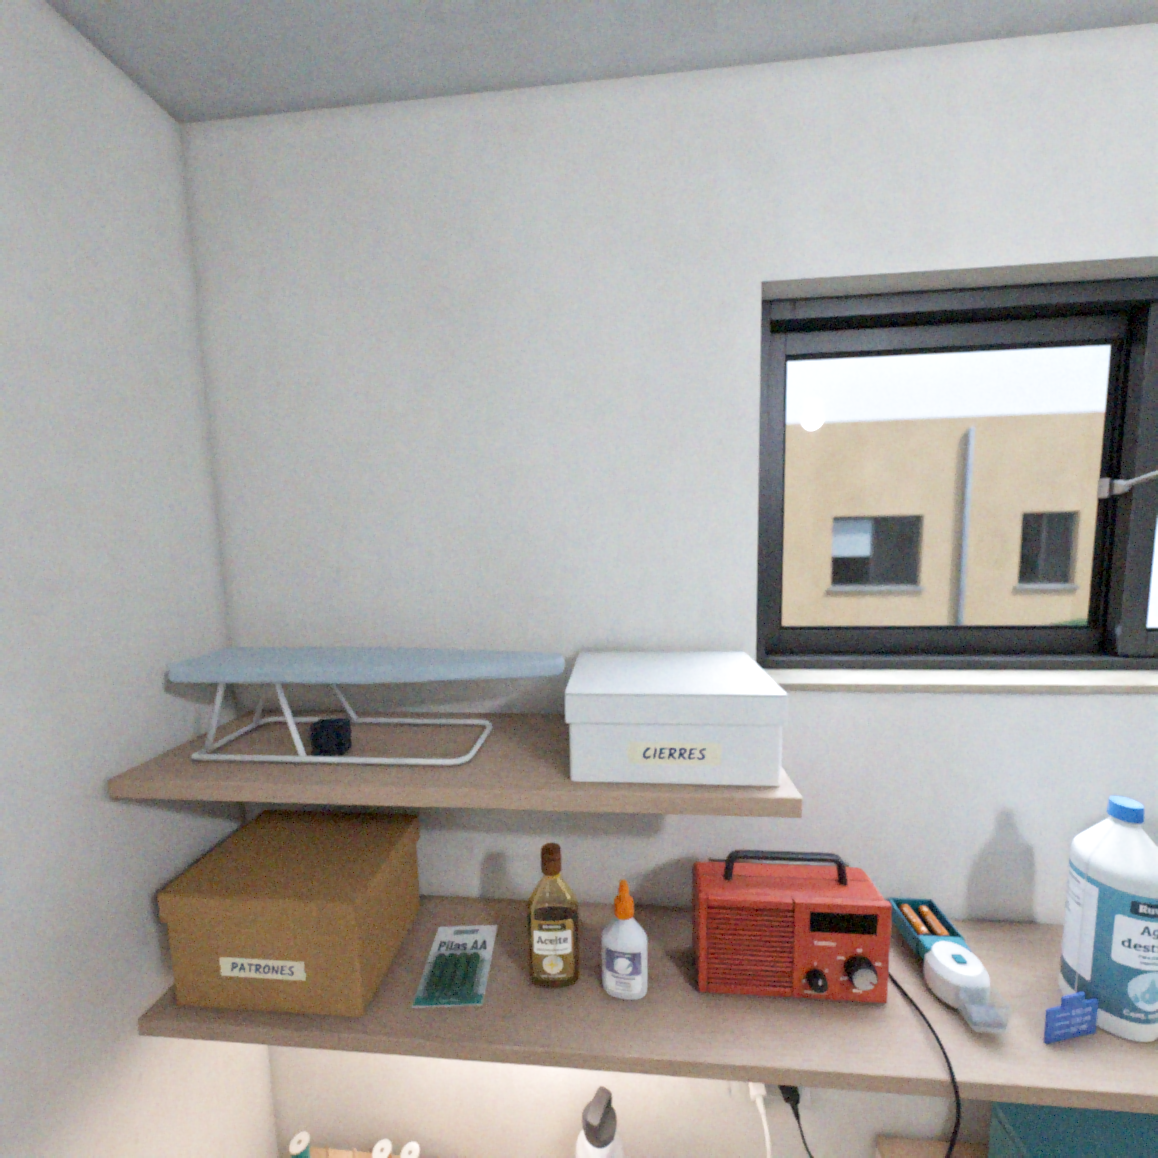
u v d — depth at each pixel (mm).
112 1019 582
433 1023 569
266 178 682
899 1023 557
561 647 715
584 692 510
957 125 603
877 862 706
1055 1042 533
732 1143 773
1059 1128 637
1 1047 479
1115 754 663
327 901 561
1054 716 664
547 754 590
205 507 720
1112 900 529
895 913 668
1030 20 569
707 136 628
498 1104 803
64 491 539
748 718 496
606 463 682
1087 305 670
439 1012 582
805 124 617
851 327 727
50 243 528
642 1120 783
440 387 691
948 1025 554
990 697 669
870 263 627
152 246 644
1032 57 589
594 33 573
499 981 620
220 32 563
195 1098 692
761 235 635
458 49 588
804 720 695
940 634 759
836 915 569
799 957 579
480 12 547
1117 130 589
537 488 694
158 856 642
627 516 687
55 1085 523
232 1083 756
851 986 577
